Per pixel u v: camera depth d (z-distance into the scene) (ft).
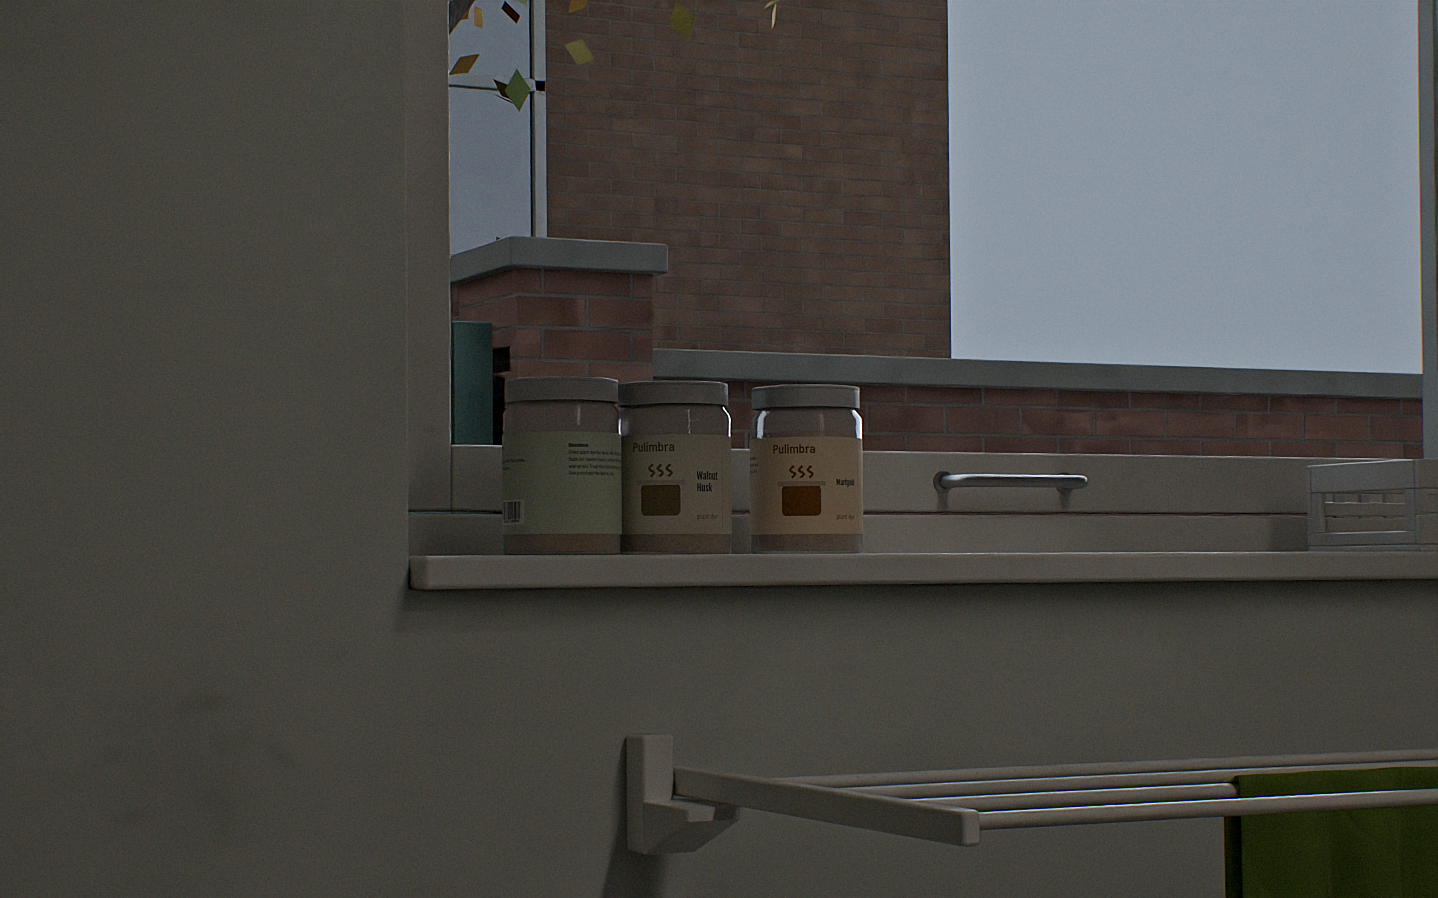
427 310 6.338
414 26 6.354
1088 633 6.318
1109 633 6.346
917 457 6.940
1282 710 6.567
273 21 5.474
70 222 5.268
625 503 6.045
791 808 5.206
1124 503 7.231
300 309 5.471
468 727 5.596
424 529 6.265
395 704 5.525
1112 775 5.521
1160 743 6.398
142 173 5.337
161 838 5.294
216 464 5.377
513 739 5.641
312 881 5.429
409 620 5.547
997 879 6.172
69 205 5.268
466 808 5.586
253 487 5.409
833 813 5.047
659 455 5.996
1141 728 6.375
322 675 5.457
